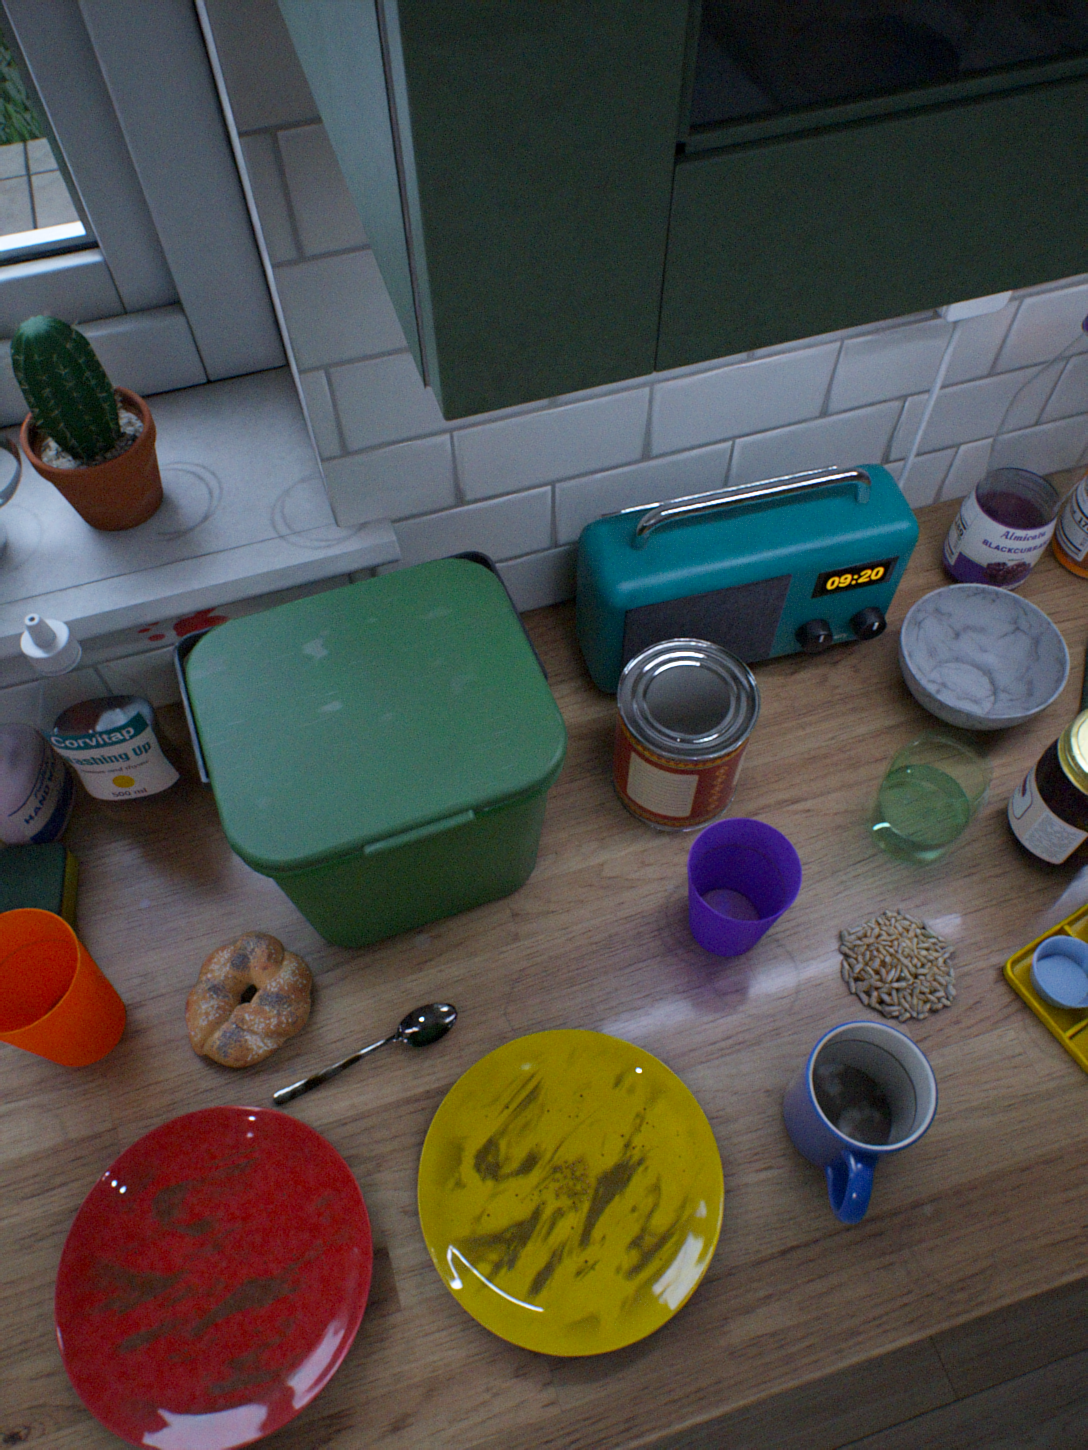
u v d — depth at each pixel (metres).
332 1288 0.693
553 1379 0.675
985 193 0.332
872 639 0.960
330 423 0.732
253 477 0.844
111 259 0.809
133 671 0.879
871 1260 0.707
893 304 0.358
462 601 0.734
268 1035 0.765
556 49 0.256
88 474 0.748
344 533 0.813
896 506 0.835
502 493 0.840
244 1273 0.702
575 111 0.270
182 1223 0.717
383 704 0.692
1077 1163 0.736
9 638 0.769
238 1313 0.690
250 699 0.695
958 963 0.808
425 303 0.313
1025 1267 0.704
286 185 0.591
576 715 0.923
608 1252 0.706
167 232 0.783
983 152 0.319
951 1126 0.749
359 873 0.695
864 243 0.333
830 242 0.329
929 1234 0.715
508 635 0.719
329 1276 0.697
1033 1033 0.781
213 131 0.735
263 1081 0.770
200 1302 0.693
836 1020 0.788
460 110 0.261
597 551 0.819
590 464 0.844
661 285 0.323
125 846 0.865
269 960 0.786
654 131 0.281
